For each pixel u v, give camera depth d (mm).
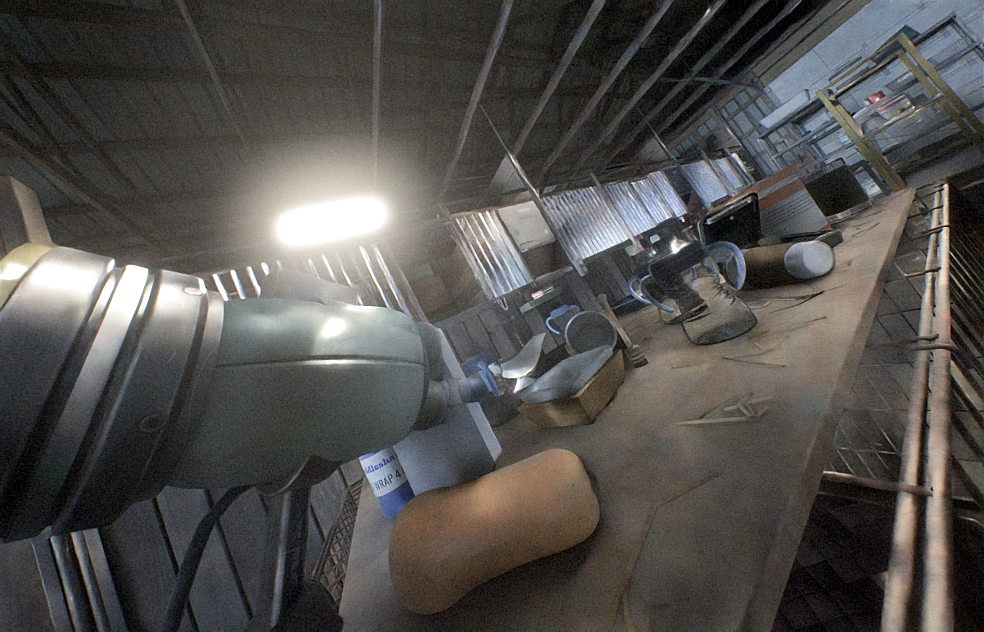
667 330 458
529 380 603
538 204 3109
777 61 5925
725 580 106
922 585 91
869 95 5235
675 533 133
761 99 6469
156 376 54
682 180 4813
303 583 77
